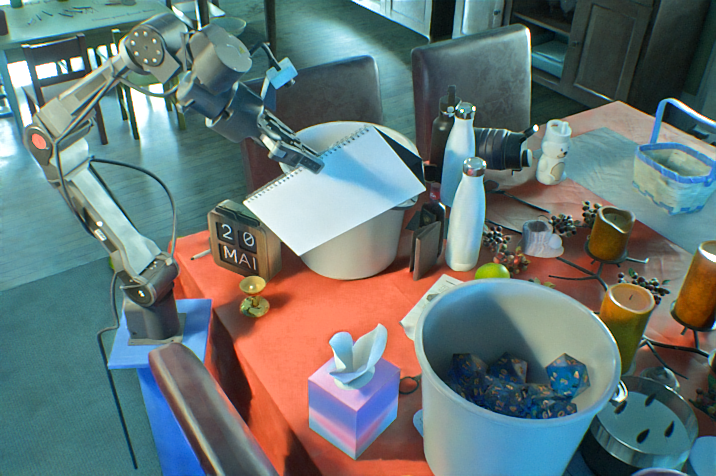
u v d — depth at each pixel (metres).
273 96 0.928
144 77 3.392
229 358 1.350
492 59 1.975
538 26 4.052
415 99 1.943
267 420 1.234
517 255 1.425
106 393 2.138
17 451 1.961
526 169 1.801
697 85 3.538
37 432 2.015
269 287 1.401
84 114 0.948
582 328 1.005
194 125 3.606
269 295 1.381
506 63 2.007
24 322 2.386
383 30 4.810
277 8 5.151
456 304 1.045
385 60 4.370
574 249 1.524
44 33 3.212
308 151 1.008
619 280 1.371
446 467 0.988
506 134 1.711
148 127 3.579
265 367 1.224
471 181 1.327
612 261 1.451
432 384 0.915
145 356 1.189
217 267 1.450
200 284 1.403
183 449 1.358
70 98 0.974
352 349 1.031
